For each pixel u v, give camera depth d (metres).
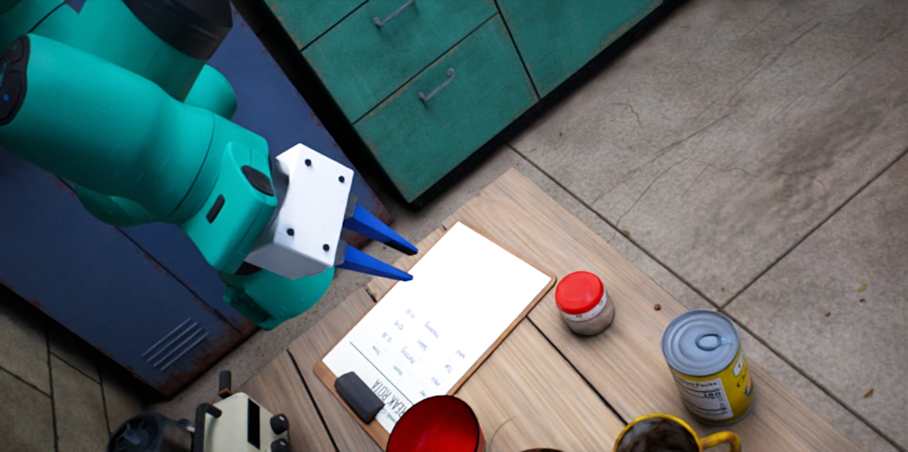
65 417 1.875
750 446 0.741
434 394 0.943
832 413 1.439
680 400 0.803
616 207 2.013
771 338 1.589
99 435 1.960
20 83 0.455
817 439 0.718
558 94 2.402
